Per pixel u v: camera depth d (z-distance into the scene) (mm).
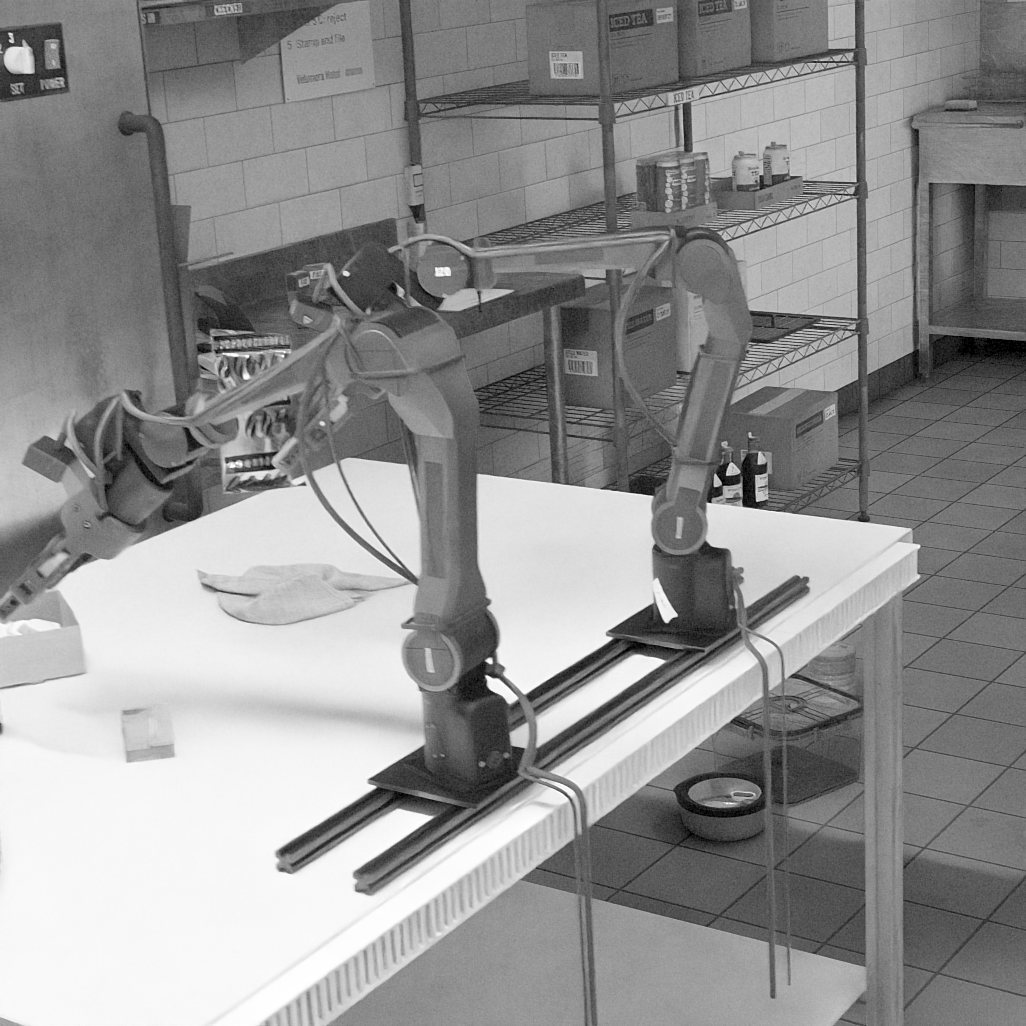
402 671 2274
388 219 4589
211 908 1762
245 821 1926
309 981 1640
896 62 6681
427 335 1830
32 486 2782
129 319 2892
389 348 1806
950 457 6149
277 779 2014
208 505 4248
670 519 2221
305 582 2477
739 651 2278
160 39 3975
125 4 2813
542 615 2423
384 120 4565
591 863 3737
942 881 3594
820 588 2457
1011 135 6628
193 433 1955
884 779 2730
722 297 2145
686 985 2856
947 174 6789
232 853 1862
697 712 2144
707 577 2248
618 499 2860
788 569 2531
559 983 2881
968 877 3602
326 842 1854
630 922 3038
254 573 2550
